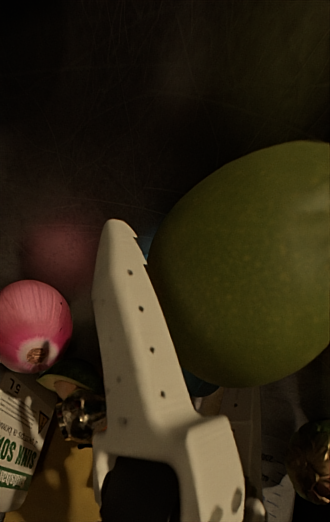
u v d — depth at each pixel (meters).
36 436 0.390
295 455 0.113
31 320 0.132
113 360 0.051
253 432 0.061
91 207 0.071
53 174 0.057
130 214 0.067
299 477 0.111
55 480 0.538
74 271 0.123
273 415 0.147
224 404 0.073
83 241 0.095
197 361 0.051
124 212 0.067
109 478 0.074
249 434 0.062
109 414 0.060
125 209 0.065
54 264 0.122
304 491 0.112
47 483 0.548
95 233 0.087
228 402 0.071
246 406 0.062
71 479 0.518
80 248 0.101
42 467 0.558
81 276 0.126
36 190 0.068
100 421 0.226
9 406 0.309
